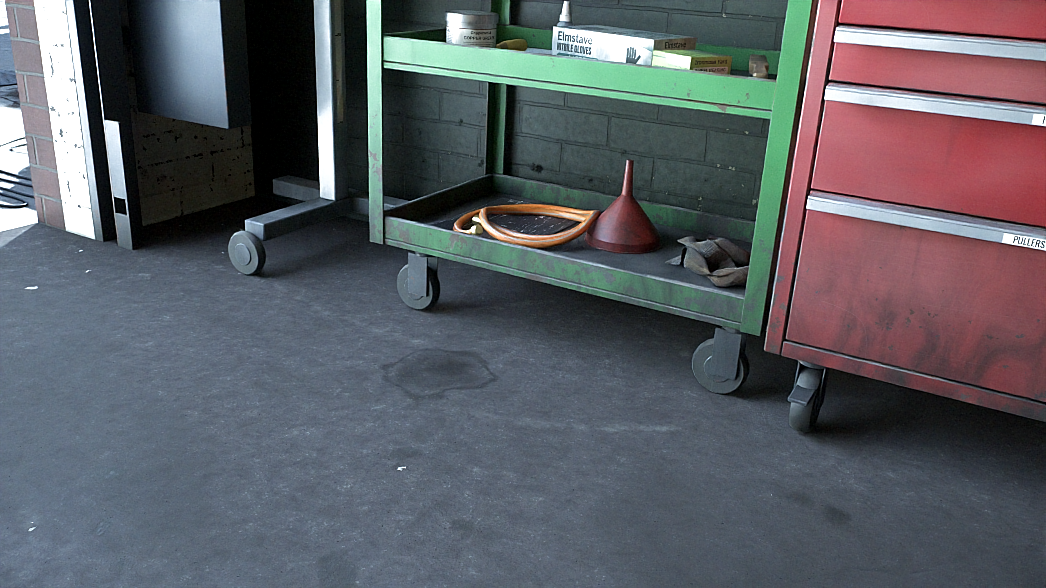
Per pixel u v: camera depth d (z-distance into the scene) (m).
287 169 2.503
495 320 1.825
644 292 1.521
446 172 2.236
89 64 2.027
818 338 1.351
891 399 1.579
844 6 1.200
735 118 1.837
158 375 1.531
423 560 1.109
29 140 2.189
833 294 1.320
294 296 1.894
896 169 1.227
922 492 1.305
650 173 1.965
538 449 1.366
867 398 1.578
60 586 1.034
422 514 1.197
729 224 1.871
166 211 2.338
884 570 1.134
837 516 1.239
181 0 1.951
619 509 1.230
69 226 2.210
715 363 1.538
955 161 1.188
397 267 2.091
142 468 1.267
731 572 1.115
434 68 1.601
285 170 2.508
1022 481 1.347
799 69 1.288
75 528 1.134
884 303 1.287
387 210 1.798
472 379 1.574
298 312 1.815
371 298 1.904
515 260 1.633
